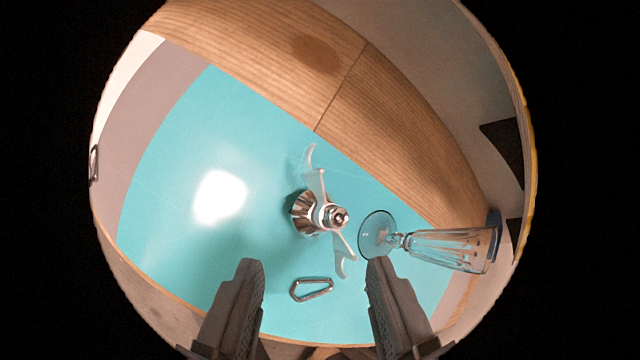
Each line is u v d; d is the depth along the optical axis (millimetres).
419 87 359
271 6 240
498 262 638
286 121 234
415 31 248
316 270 232
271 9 240
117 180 139
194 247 177
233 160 206
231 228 197
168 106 176
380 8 240
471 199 442
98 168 117
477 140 367
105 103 118
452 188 385
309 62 257
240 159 209
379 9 243
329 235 244
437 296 352
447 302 384
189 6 178
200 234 182
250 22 224
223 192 198
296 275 221
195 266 174
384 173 291
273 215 218
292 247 223
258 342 555
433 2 162
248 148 213
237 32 216
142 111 159
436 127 375
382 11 244
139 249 144
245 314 67
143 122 161
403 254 297
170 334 618
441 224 355
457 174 403
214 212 192
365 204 270
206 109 196
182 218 176
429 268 331
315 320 223
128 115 149
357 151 273
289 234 223
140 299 596
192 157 187
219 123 202
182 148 182
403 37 274
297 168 235
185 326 726
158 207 164
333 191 251
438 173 359
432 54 270
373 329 76
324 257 238
